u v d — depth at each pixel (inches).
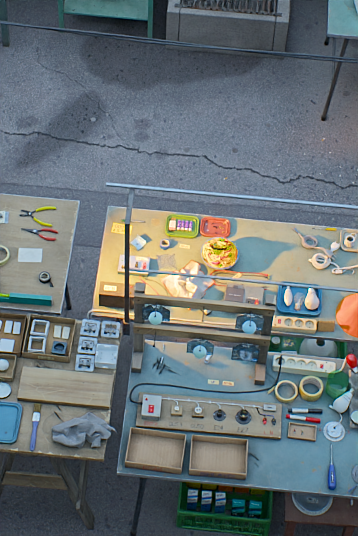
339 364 225.04
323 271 235.96
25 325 222.36
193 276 216.17
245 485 211.76
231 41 302.10
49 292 230.46
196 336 216.71
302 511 228.15
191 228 239.90
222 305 209.00
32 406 214.49
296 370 222.97
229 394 221.15
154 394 219.80
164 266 235.67
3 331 222.28
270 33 298.99
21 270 232.96
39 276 231.43
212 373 223.37
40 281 231.44
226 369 223.89
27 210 240.53
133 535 236.43
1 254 234.81
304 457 214.84
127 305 224.28
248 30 298.91
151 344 226.32
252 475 212.76
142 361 224.35
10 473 221.40
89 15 302.81
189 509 239.94
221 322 229.24
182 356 225.12
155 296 209.41
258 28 298.14
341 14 273.52
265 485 211.82
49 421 213.01
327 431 216.95
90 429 211.39
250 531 236.91
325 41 307.10
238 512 237.98
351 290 215.24
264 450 215.37
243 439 214.27
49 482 222.87
